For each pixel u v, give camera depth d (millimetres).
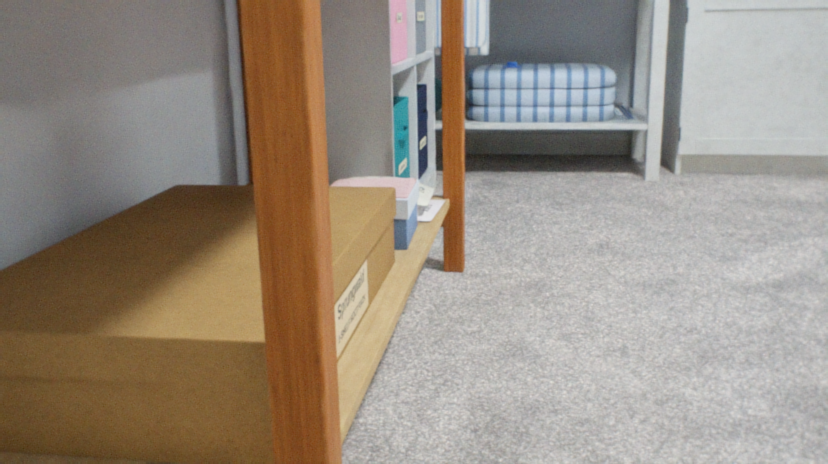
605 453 1052
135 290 822
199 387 711
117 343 706
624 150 3176
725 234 2048
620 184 2652
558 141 3205
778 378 1253
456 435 1105
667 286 1676
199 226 1067
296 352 599
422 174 2489
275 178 566
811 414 1141
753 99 2680
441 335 1447
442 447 1075
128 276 867
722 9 2616
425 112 2393
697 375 1269
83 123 1215
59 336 713
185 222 1089
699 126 2728
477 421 1141
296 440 618
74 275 874
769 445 1063
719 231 2076
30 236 1092
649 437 1089
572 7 3078
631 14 3054
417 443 1086
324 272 597
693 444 1069
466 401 1201
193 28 1597
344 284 944
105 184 1280
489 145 3249
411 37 2173
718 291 1640
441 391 1234
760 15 2611
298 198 567
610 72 2702
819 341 1387
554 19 3099
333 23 1810
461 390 1236
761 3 2594
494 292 1662
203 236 1018
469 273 1785
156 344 701
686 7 2643
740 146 2717
